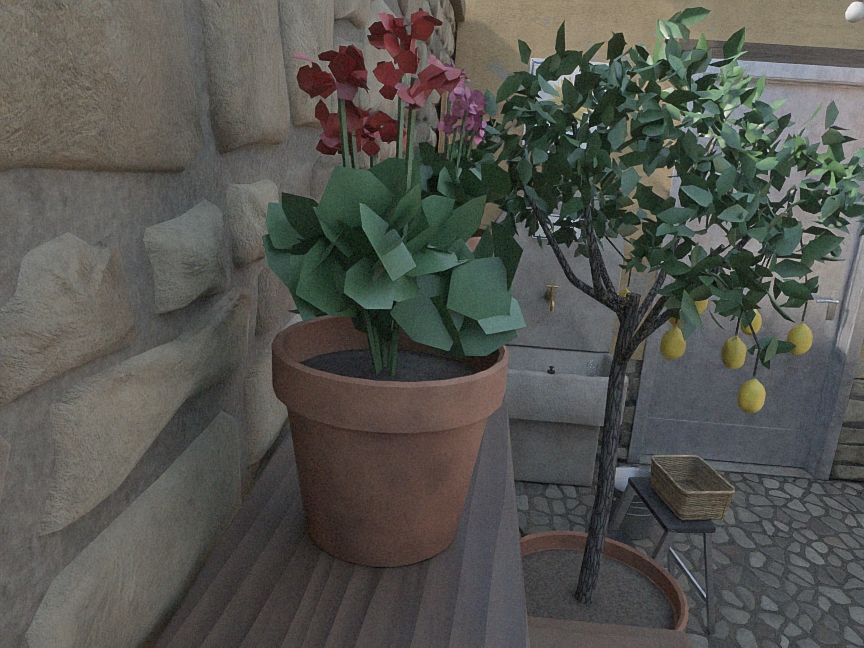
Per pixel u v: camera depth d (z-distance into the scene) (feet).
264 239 1.449
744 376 13.346
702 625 9.224
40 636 0.978
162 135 1.182
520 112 5.184
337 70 1.244
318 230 1.413
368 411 1.279
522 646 1.269
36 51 0.827
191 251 1.315
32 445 0.948
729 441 13.723
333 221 1.326
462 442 1.402
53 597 1.013
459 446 1.399
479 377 1.337
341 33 2.740
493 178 2.963
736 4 11.286
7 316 0.859
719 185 4.986
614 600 7.398
